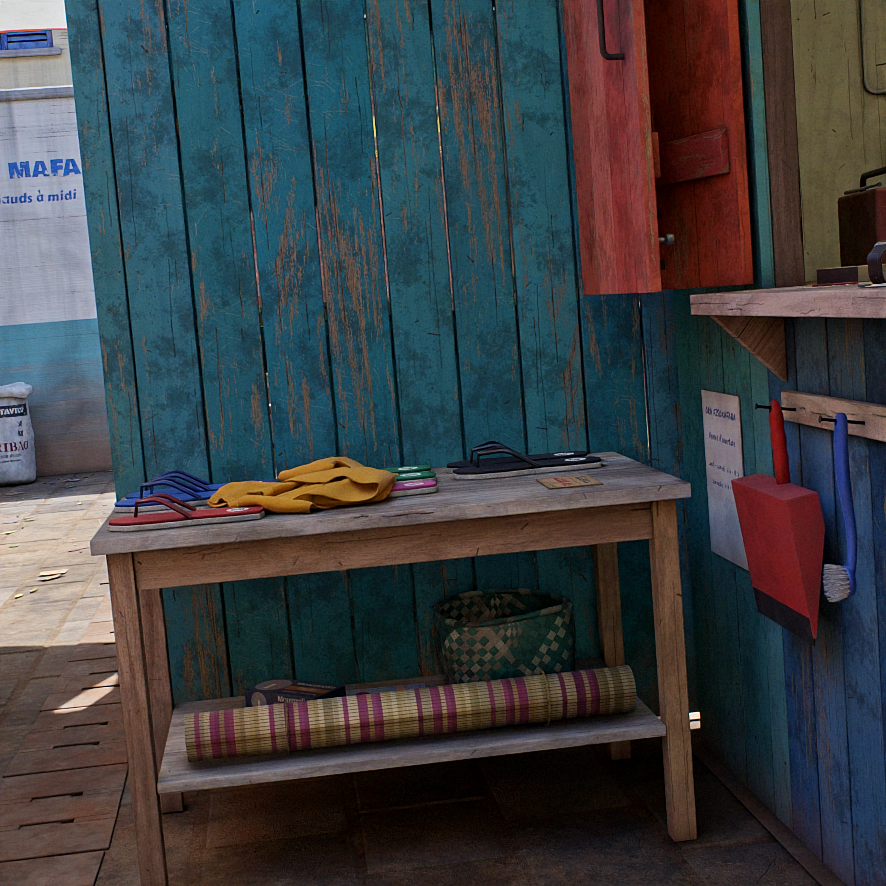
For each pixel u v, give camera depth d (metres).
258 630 2.884
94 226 2.772
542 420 2.913
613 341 2.916
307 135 2.805
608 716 2.469
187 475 2.693
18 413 8.629
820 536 2.057
